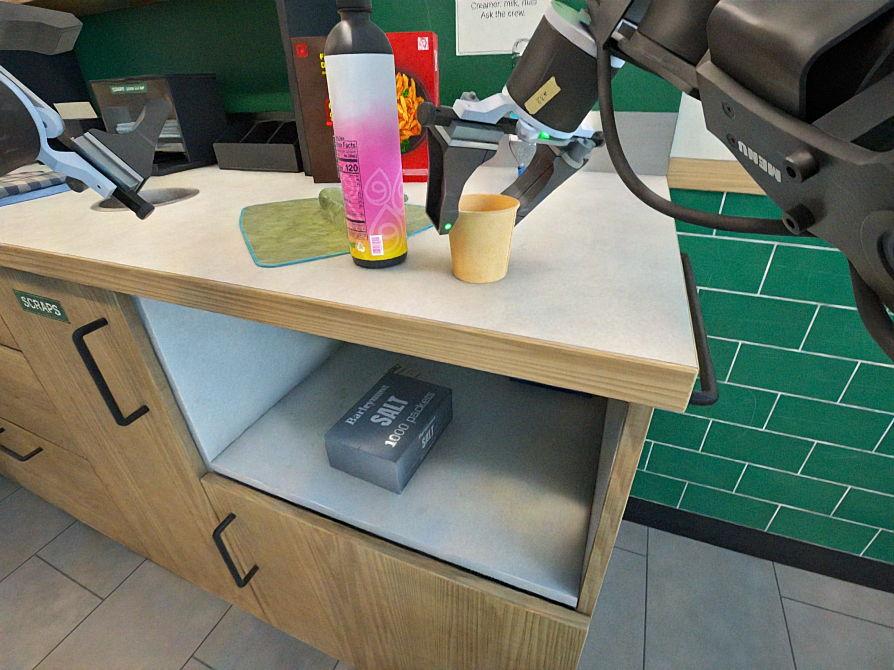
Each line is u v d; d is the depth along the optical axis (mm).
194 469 629
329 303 332
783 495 947
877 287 122
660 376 256
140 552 978
